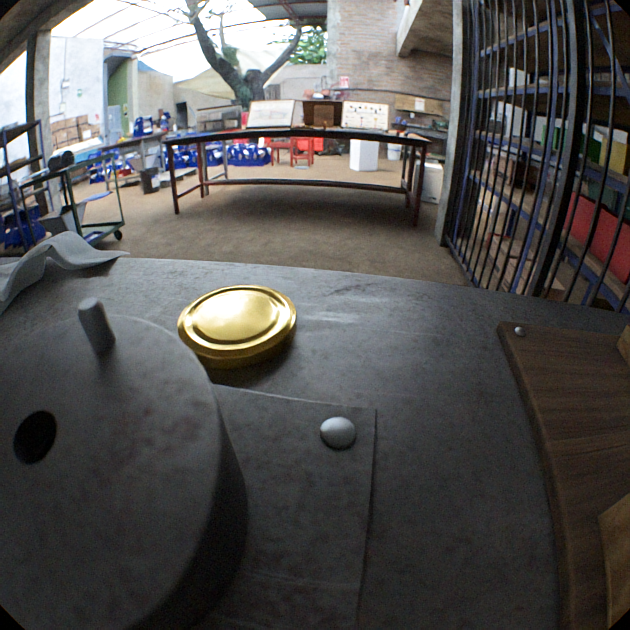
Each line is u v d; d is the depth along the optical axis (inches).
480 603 2.32
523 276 51.06
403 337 6.94
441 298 8.32
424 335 7.00
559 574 2.23
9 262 10.97
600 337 6.32
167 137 202.79
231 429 4.54
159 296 8.13
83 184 230.40
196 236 92.19
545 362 5.66
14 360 3.18
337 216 107.44
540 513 3.28
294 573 2.78
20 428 2.35
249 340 6.20
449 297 8.37
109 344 3.62
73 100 206.73
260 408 4.92
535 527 3.10
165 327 7.02
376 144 180.69
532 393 4.98
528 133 60.13
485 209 105.09
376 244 87.95
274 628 2.12
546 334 6.47
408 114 251.33
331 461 4.16
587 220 27.50
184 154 209.02
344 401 5.47
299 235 91.87
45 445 2.69
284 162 212.62
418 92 235.57
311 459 4.18
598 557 2.00
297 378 5.90
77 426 2.56
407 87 234.74
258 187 144.40
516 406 5.18
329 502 3.63
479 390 5.59
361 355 6.45
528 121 58.12
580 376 5.21
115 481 2.16
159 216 112.13
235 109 100.43
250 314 6.88
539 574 2.40
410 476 4.21
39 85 66.48
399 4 179.50
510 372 5.95
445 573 2.84
